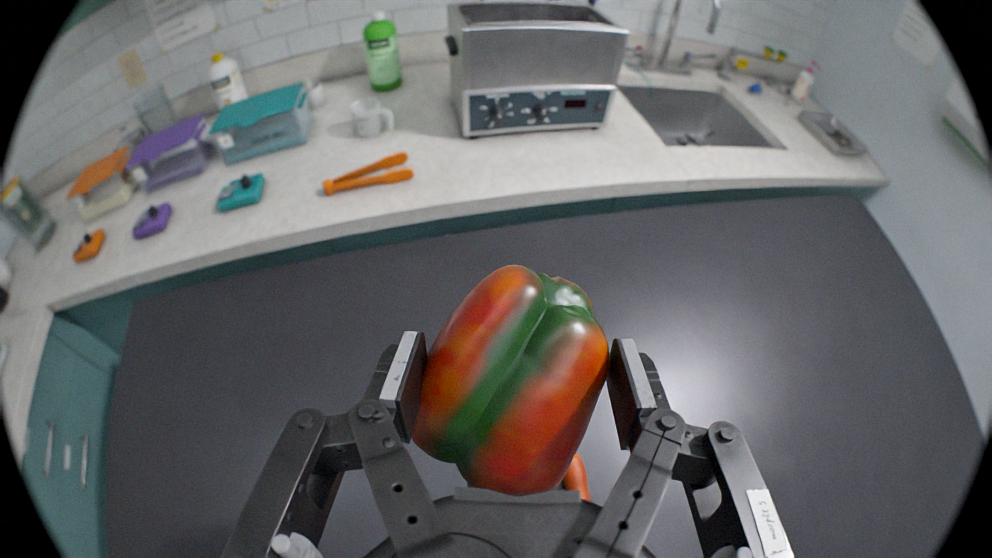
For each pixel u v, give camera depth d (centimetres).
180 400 44.9
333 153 74.4
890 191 92.8
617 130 81.9
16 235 63.4
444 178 69.9
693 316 56.6
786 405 48.1
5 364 39.2
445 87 90.2
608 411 48.3
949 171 63.3
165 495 36.6
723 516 8.0
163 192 69.4
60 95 54.4
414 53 95.2
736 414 47.7
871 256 67.8
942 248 72.7
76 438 54.3
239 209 65.4
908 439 42.1
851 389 48.9
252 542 6.5
